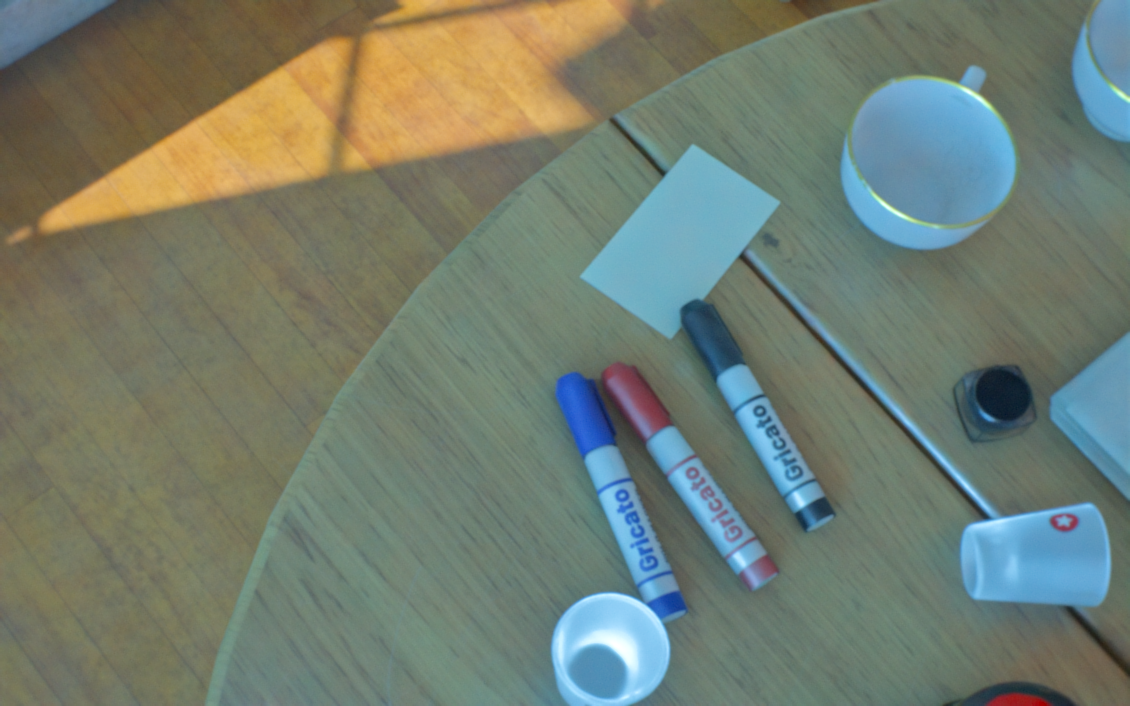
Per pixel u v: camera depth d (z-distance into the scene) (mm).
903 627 732
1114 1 825
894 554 745
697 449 758
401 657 706
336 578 718
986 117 783
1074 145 846
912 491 759
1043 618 739
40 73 1680
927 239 764
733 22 1782
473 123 1699
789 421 767
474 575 724
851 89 847
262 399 1556
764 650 722
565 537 735
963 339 793
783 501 751
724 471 754
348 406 751
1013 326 799
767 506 749
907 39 864
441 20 1749
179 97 1682
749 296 792
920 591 739
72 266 1594
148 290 1591
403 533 729
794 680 717
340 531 727
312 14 1738
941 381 783
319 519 728
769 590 733
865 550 745
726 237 804
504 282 784
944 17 872
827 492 755
